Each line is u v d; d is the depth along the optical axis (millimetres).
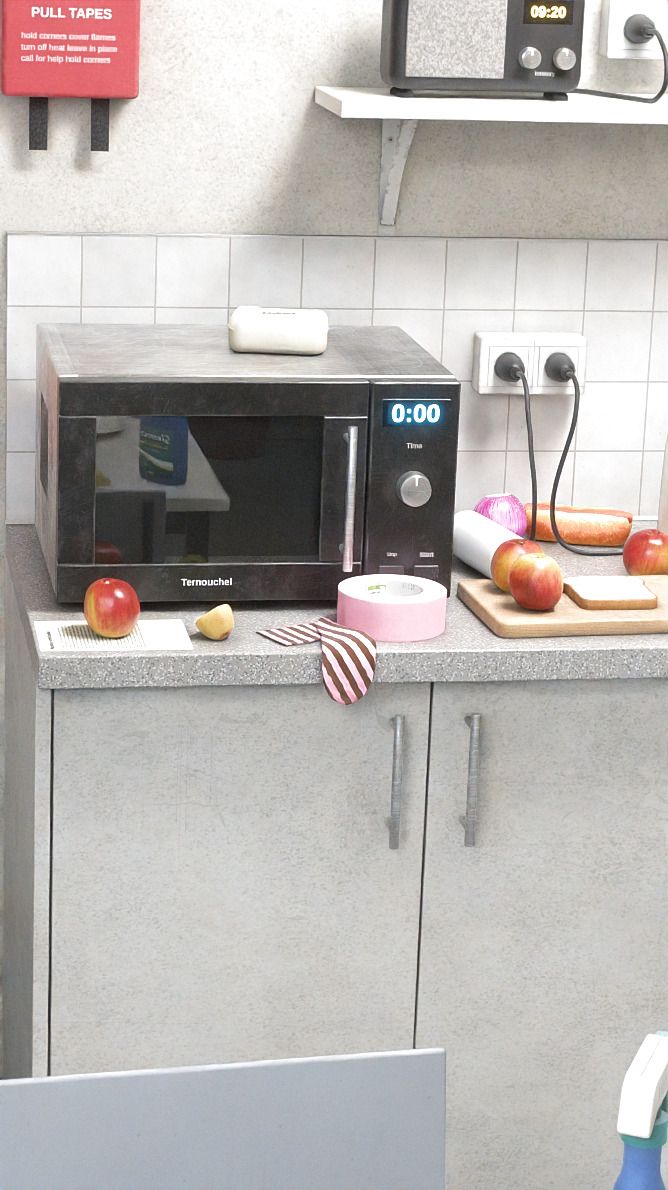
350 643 3183
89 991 3276
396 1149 2359
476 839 3314
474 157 3693
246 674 3161
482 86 3514
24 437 3677
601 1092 3439
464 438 3789
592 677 3240
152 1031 3305
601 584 3387
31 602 3328
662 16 3641
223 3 3577
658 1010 3422
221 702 3207
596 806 3330
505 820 3314
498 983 3371
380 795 3275
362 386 3273
